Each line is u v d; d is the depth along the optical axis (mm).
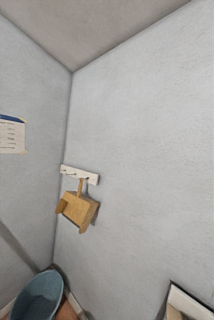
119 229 529
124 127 513
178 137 382
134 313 481
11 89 517
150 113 440
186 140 368
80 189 564
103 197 591
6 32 469
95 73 630
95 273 627
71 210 616
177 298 352
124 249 512
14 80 520
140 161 465
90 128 655
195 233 353
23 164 618
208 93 334
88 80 667
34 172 677
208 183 334
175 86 387
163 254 410
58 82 696
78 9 409
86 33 492
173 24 392
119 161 530
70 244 779
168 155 400
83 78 695
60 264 862
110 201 562
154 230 430
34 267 806
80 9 408
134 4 381
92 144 644
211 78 330
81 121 707
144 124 455
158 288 421
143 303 456
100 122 606
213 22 328
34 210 723
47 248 873
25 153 616
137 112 474
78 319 692
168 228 400
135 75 480
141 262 462
